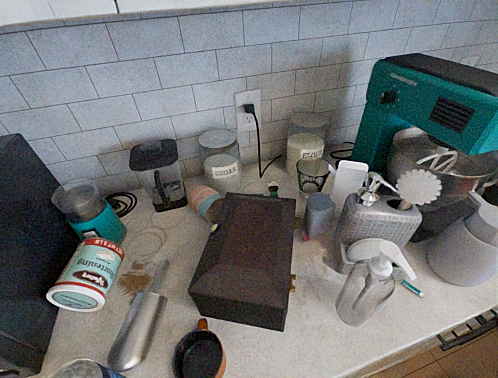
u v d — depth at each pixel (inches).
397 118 24.81
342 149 35.42
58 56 20.00
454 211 23.64
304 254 22.35
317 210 20.24
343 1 23.88
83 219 20.36
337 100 31.24
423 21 27.79
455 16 28.59
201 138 26.16
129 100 23.81
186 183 31.15
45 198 20.60
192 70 23.80
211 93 25.82
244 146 31.49
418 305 18.38
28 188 18.87
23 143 19.54
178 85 24.30
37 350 15.99
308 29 24.59
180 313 18.84
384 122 24.73
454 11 28.13
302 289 19.83
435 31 29.09
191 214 26.93
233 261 15.92
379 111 24.88
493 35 32.07
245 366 16.01
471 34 30.92
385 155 28.10
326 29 25.12
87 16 10.35
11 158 17.86
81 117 23.47
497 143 17.09
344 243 20.50
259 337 17.29
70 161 25.88
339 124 33.94
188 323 18.25
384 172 28.82
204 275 15.63
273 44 24.51
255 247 16.72
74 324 18.56
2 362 13.47
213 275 15.54
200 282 15.57
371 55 28.58
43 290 17.81
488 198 24.06
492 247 15.98
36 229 18.65
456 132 17.75
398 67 21.40
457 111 17.39
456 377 41.81
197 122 27.44
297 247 22.97
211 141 25.56
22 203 17.87
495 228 15.54
